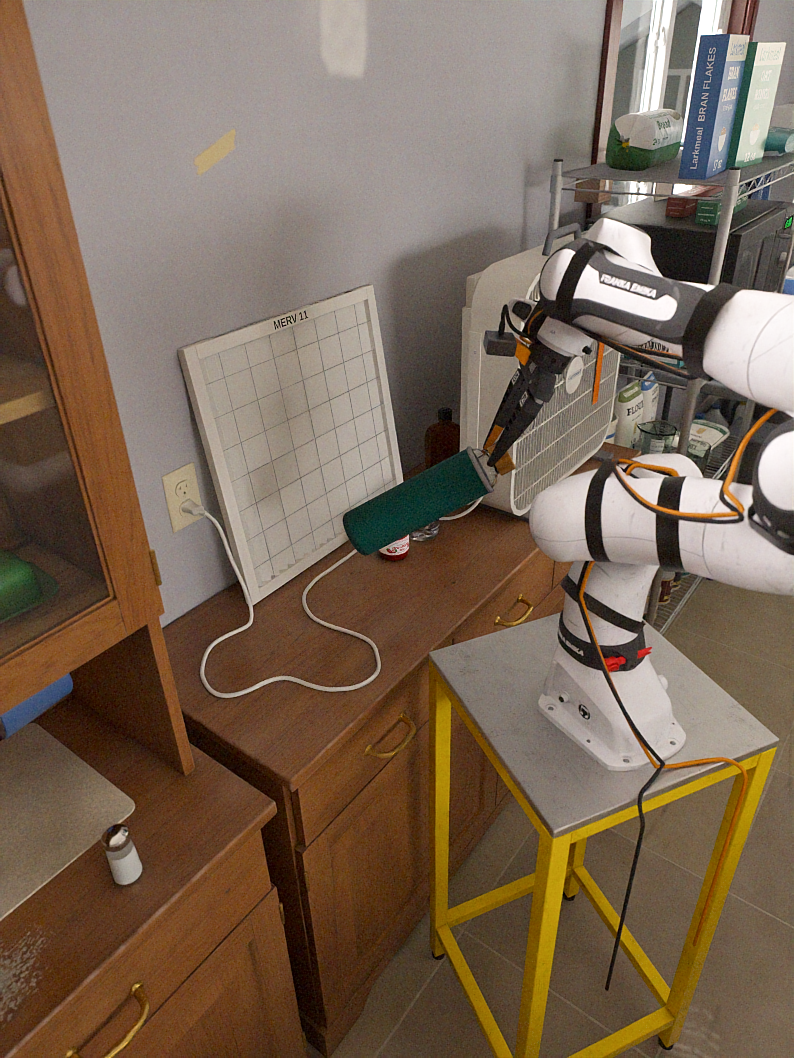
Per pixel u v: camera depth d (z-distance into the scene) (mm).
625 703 1040
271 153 1274
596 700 1053
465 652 1254
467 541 1620
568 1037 1558
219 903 1057
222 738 1164
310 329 1444
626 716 977
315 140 1344
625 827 1981
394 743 1350
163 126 1103
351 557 1578
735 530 768
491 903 1672
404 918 1645
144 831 1032
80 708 1236
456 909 1661
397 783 1422
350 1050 1548
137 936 911
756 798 1139
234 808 1060
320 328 1480
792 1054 1521
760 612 2731
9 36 623
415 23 1459
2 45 621
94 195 1051
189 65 1107
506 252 1985
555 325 1047
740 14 2874
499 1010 1606
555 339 1052
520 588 1615
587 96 2084
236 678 1273
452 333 1891
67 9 952
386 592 1470
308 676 1272
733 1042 1542
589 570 1002
